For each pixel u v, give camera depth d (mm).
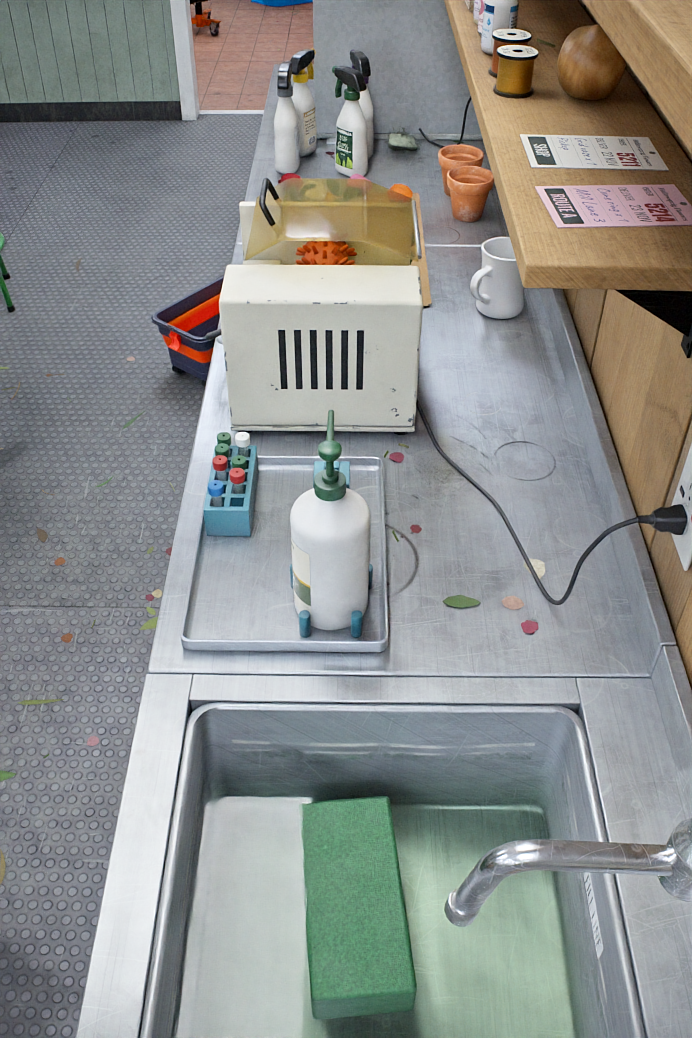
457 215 1966
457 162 1982
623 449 1287
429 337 1635
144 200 4094
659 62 350
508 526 1275
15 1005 1641
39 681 2174
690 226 894
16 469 2739
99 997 827
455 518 1295
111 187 4199
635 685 1085
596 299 1427
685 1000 825
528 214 909
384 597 1158
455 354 1596
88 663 2214
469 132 2293
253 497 1290
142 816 961
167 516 2591
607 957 892
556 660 1113
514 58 1123
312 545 1041
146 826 953
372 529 1272
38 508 2614
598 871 631
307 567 1070
